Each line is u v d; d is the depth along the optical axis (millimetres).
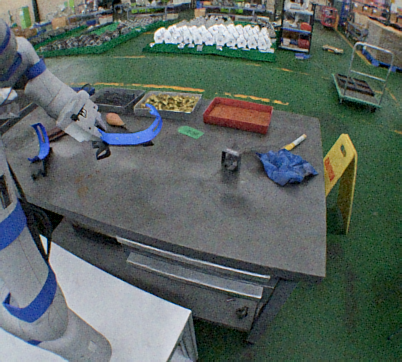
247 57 4129
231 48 4167
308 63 4205
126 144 657
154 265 733
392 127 2657
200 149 822
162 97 1045
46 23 12030
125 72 3742
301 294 1299
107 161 785
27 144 876
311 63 4223
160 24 6758
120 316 558
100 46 4740
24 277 237
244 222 616
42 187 702
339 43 6074
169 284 1163
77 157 803
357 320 1147
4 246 210
